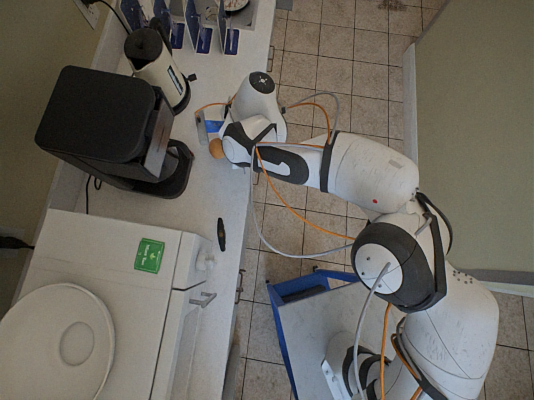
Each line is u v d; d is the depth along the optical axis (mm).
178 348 511
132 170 540
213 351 717
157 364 473
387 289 332
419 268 313
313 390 746
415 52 1880
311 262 1658
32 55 628
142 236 526
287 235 1699
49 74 681
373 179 376
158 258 511
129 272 510
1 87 566
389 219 369
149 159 560
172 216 809
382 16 2143
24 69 612
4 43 561
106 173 644
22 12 591
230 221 806
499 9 1192
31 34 618
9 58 575
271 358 1523
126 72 936
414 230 344
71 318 471
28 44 614
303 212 1737
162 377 467
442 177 1432
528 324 1575
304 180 459
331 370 745
